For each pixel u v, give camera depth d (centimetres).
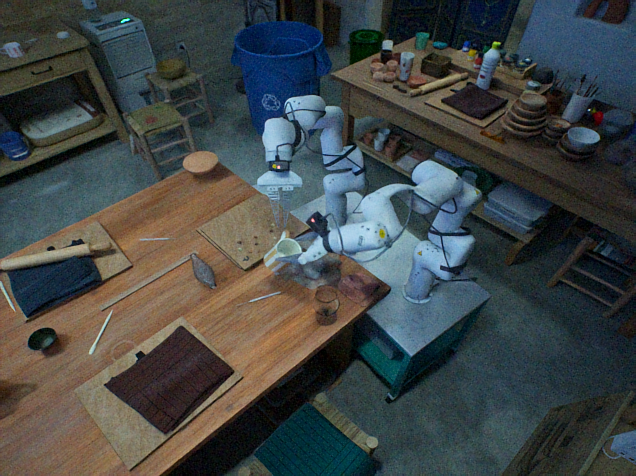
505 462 181.2
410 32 368.6
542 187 204.6
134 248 166.7
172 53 378.1
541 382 204.8
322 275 157.2
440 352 194.6
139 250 166.0
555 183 194.2
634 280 228.1
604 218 190.9
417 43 278.0
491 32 314.0
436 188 110.2
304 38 314.5
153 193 188.2
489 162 218.6
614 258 203.5
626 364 210.6
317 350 139.5
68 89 337.4
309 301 149.6
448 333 199.3
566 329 224.0
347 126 284.0
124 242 168.8
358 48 375.6
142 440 117.4
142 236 170.9
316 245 107.8
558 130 200.4
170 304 149.1
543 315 229.9
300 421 151.8
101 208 289.1
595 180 191.7
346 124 283.3
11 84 262.5
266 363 134.1
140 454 114.9
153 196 186.9
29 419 122.8
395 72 260.9
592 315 229.6
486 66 235.0
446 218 133.8
